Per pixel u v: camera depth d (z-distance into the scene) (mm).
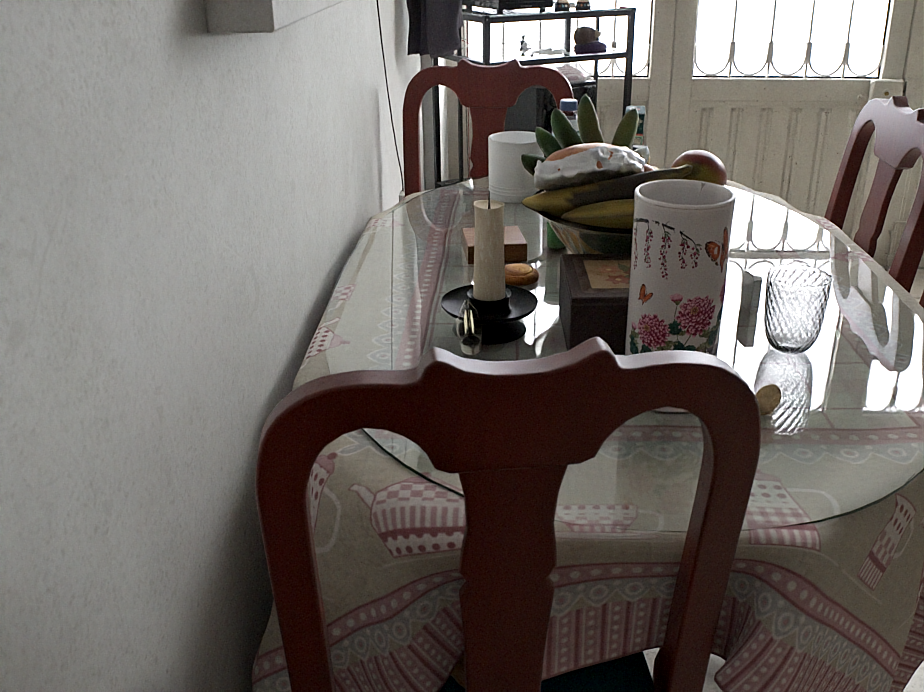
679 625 834
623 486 915
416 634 917
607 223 1258
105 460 681
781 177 3501
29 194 567
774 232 1652
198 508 891
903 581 988
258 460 670
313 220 1409
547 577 788
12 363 549
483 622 809
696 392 680
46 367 591
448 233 1673
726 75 3350
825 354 1184
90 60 648
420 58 3054
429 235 1664
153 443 776
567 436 690
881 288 1383
